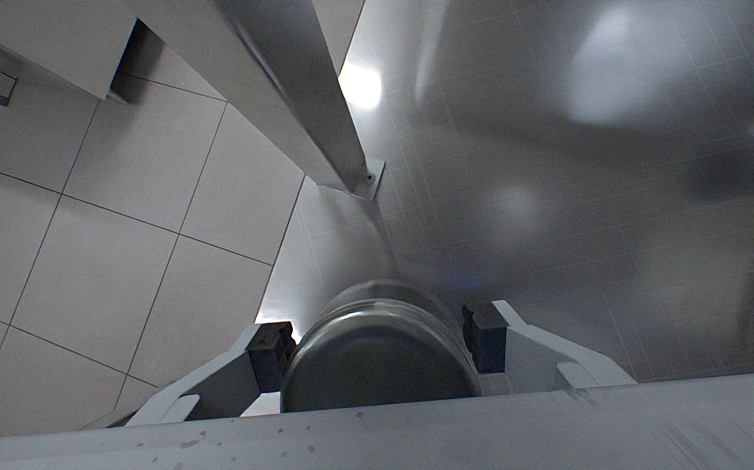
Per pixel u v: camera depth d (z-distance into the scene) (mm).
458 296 153
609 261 148
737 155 147
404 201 161
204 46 55
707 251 144
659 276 145
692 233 145
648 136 152
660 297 144
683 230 146
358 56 172
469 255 155
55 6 872
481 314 91
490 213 156
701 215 146
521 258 152
